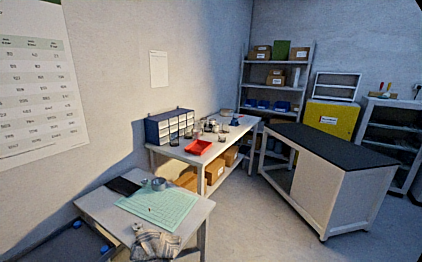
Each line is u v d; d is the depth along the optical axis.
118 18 1.157
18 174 0.888
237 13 2.581
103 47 1.115
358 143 2.353
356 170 1.423
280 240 1.699
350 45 2.499
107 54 1.144
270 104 3.289
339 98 2.583
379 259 1.543
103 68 1.141
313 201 1.780
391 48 2.301
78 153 1.113
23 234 0.951
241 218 1.940
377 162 1.521
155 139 1.493
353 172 1.438
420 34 2.121
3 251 0.884
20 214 0.925
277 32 2.917
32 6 0.809
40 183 0.974
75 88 1.025
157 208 1.078
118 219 0.996
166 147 1.476
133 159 1.497
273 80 2.819
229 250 1.594
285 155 3.052
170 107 1.763
